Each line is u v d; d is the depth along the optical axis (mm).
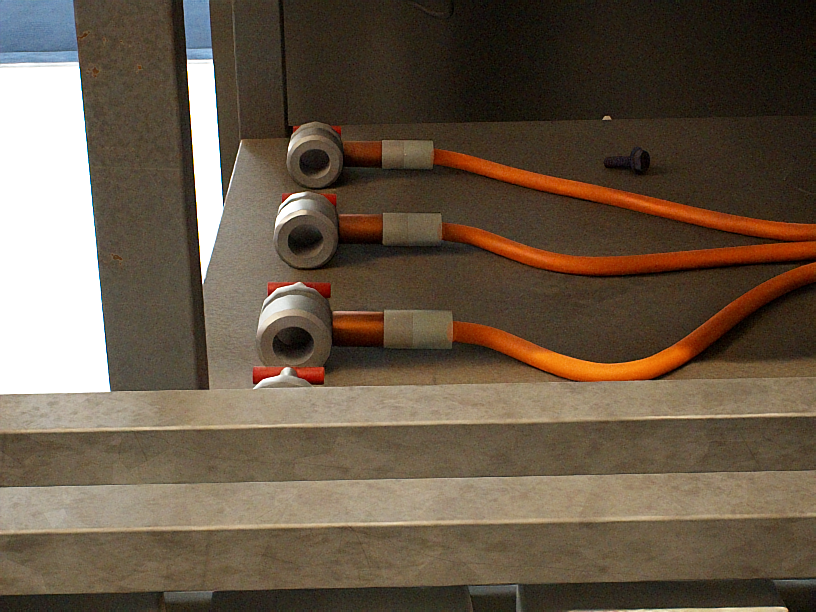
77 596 485
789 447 523
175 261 612
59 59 3433
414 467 524
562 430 519
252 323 888
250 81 1194
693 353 827
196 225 635
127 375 629
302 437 519
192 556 460
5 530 457
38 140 2898
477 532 458
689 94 1353
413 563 462
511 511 461
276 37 1182
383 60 1340
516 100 1353
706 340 837
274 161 1159
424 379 818
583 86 1349
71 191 2629
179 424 518
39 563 460
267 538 458
